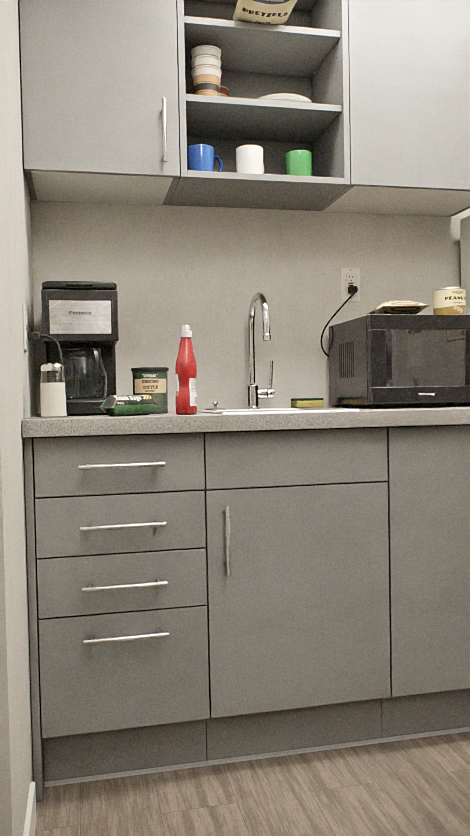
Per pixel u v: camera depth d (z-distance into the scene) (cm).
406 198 223.1
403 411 181.2
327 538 182.0
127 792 171.6
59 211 219.9
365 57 207.0
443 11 211.8
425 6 210.5
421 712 196.1
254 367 226.1
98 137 191.4
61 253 220.3
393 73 208.9
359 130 207.2
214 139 226.3
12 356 145.9
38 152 188.2
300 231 236.5
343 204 228.7
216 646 176.5
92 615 170.0
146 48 193.5
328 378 240.0
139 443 171.1
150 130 194.3
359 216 240.8
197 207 229.0
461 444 189.3
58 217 219.8
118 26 191.8
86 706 170.1
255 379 226.6
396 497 185.7
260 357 234.8
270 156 230.4
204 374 230.9
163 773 180.0
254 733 186.0
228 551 172.0
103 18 190.9
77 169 190.5
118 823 159.1
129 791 172.0
